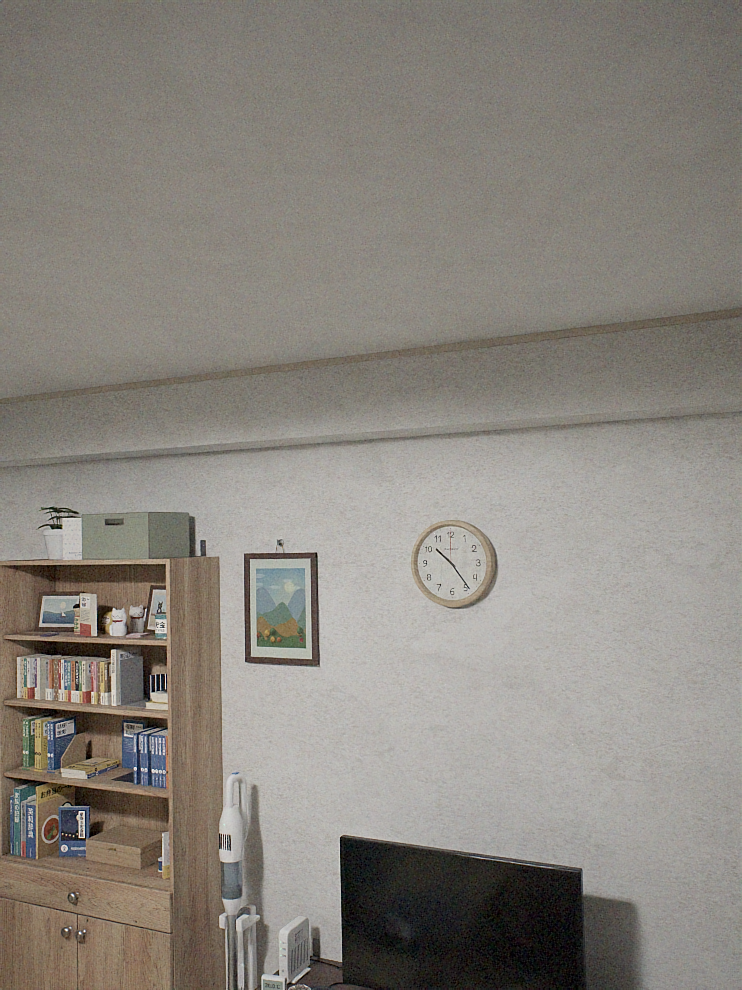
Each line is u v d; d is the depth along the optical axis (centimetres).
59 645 356.6
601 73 110.9
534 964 246.2
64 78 109.1
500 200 152.5
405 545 293.2
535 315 234.0
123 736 334.3
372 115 120.6
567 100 117.7
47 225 159.4
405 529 293.4
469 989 254.1
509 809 275.1
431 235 169.5
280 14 96.9
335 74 109.7
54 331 239.3
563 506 270.8
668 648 256.2
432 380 269.3
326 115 120.3
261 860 313.4
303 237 169.0
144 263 182.6
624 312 233.0
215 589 322.3
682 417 256.6
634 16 98.8
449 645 285.4
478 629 281.4
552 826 269.2
